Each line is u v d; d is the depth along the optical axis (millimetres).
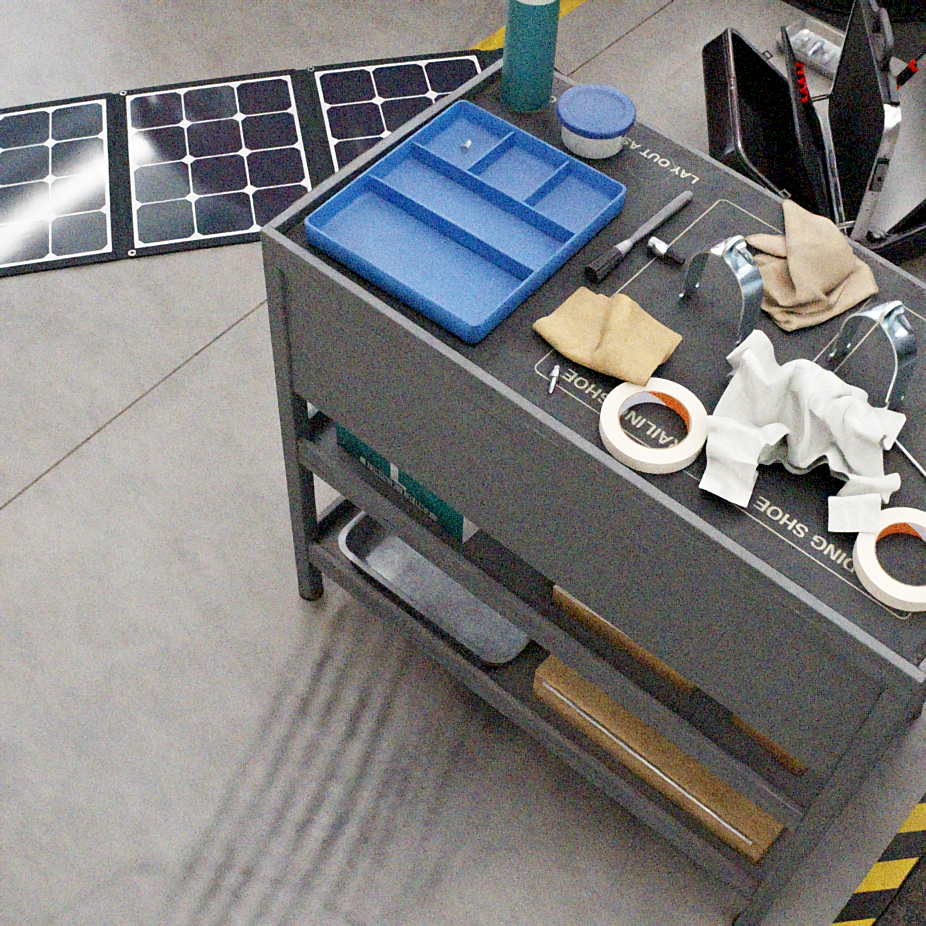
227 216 2812
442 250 1652
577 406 1521
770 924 1974
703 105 3080
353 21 3230
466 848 2041
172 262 2740
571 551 1623
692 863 2032
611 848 2045
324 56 3146
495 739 2150
